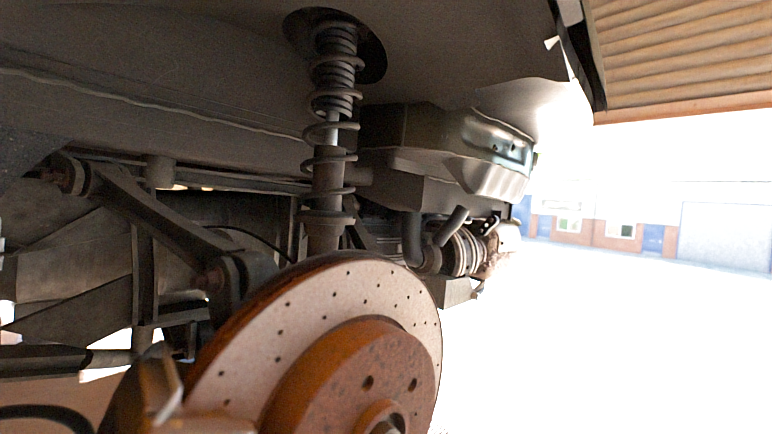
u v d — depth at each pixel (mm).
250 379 223
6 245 381
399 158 608
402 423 283
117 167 409
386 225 853
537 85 457
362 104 645
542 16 307
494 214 948
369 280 305
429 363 325
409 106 579
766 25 1249
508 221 1156
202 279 256
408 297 354
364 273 299
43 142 347
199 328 549
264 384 231
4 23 312
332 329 277
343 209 681
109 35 368
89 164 381
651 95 1502
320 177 469
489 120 634
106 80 372
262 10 423
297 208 675
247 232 445
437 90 512
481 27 377
